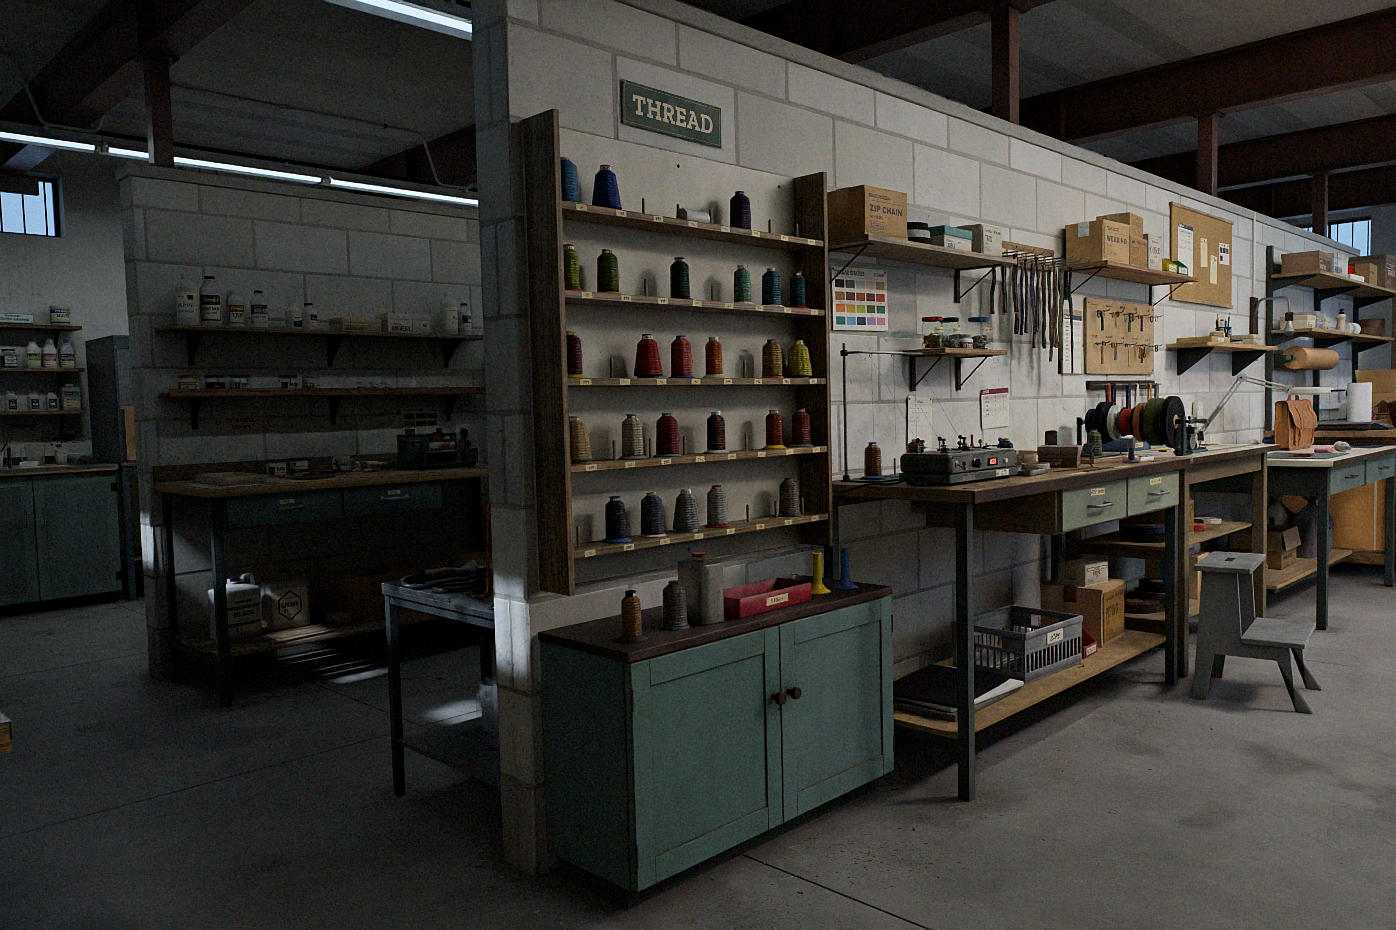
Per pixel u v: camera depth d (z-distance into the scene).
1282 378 6.565
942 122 3.631
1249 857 2.463
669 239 2.677
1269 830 2.611
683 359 2.617
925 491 2.858
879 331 3.390
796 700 2.606
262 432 4.659
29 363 6.385
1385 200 8.626
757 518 2.923
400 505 4.448
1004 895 2.306
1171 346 5.131
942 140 3.634
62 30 4.852
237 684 4.293
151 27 4.336
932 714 3.003
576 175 2.353
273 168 6.016
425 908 2.314
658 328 2.657
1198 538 4.271
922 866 2.459
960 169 3.725
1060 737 3.363
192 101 5.989
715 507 2.726
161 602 4.372
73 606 6.168
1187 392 5.389
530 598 2.412
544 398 2.350
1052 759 3.161
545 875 2.463
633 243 2.589
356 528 4.994
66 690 4.267
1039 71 5.839
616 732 2.240
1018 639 3.334
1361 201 8.748
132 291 4.311
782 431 3.022
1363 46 5.143
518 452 2.383
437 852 2.607
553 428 2.333
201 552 4.483
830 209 3.096
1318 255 6.097
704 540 2.799
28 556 5.936
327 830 2.762
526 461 2.393
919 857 2.508
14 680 4.455
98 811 2.938
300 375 4.776
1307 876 2.359
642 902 2.311
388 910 2.310
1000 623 3.722
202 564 4.487
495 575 2.488
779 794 2.560
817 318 2.998
